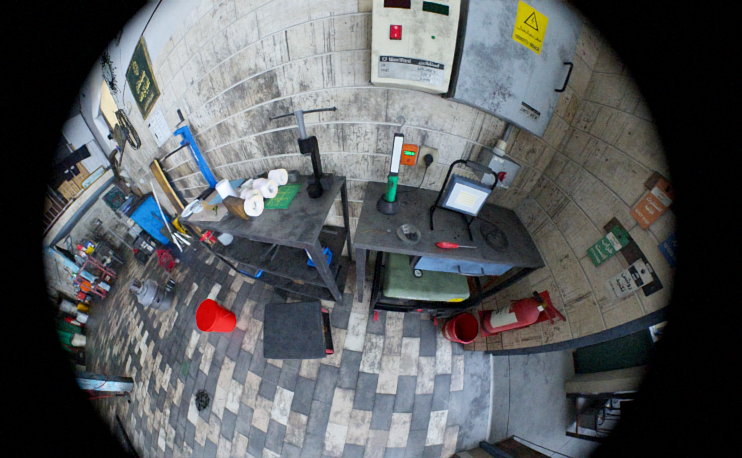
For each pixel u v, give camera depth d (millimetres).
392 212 529
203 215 524
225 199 469
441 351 838
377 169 644
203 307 723
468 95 242
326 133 534
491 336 605
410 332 959
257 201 485
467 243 452
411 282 689
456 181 372
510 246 438
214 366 629
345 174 692
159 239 1276
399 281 695
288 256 823
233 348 779
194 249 1389
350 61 294
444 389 641
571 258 239
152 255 1252
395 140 355
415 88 308
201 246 1446
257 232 446
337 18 162
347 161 634
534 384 411
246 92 361
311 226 460
